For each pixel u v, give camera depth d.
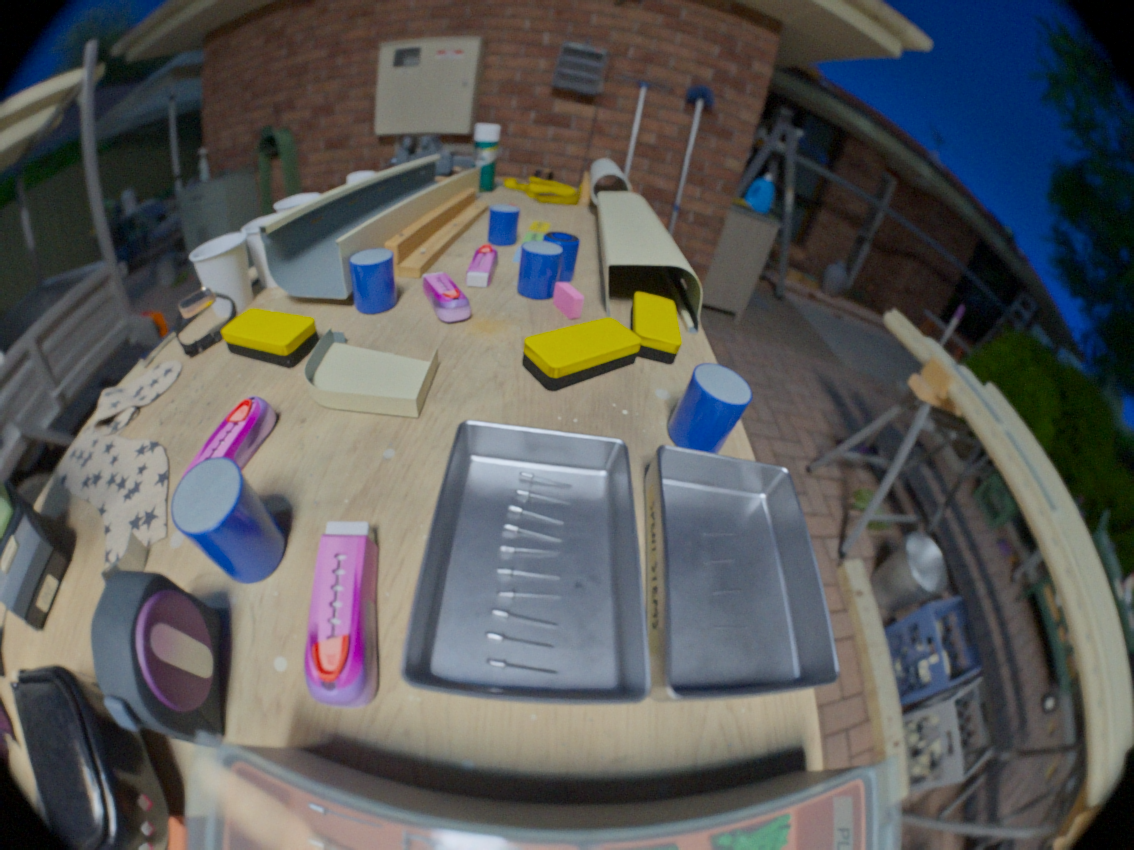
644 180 1.975
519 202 0.820
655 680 0.155
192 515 0.122
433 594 0.178
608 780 0.129
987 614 1.037
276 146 1.660
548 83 1.575
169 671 0.076
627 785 0.128
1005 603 1.075
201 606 0.121
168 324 1.627
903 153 2.435
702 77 1.470
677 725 0.153
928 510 1.558
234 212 1.719
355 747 0.118
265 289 0.389
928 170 2.450
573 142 1.836
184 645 0.092
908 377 2.925
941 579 0.948
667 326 0.391
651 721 0.154
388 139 1.774
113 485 0.154
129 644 0.061
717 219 2.108
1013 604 1.062
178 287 1.992
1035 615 0.970
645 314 0.402
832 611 1.093
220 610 0.141
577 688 0.161
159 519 0.158
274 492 0.205
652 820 0.085
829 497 1.513
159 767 0.055
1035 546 1.393
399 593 0.183
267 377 0.278
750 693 0.138
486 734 0.139
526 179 2.008
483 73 1.522
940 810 0.380
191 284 2.039
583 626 0.185
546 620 0.185
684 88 1.536
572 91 1.608
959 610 0.838
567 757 0.136
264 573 0.161
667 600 0.172
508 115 1.718
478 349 0.352
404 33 1.278
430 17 1.219
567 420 0.302
